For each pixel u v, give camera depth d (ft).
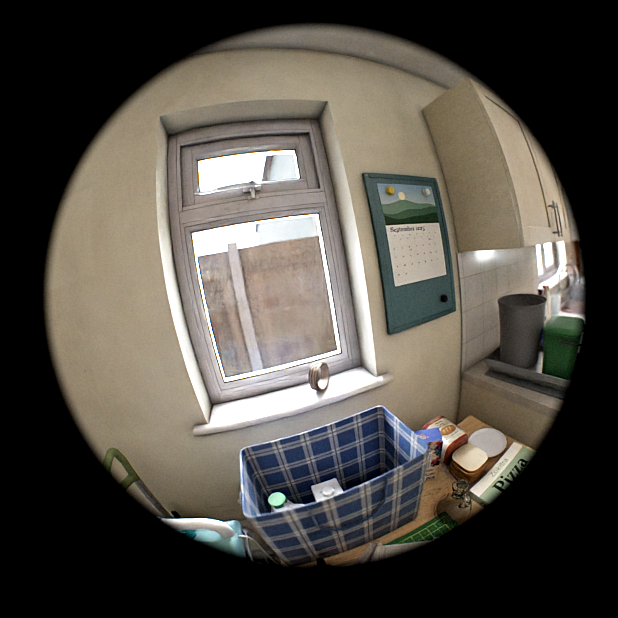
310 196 2.560
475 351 3.035
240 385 2.476
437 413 2.928
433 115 2.373
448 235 2.725
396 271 2.450
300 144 2.542
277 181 2.502
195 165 2.219
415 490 1.238
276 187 2.506
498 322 3.205
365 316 2.546
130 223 1.675
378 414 1.892
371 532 1.179
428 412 2.860
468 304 2.887
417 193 2.488
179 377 1.908
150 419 1.816
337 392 2.331
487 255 2.989
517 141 1.866
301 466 1.718
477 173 2.124
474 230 2.442
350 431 1.826
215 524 1.006
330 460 1.796
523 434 1.799
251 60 1.805
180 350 1.904
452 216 2.739
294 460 1.694
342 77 2.154
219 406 2.317
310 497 1.777
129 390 1.744
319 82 2.078
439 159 2.620
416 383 2.723
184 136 2.058
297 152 2.567
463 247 2.690
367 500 1.102
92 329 1.598
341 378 2.629
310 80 2.045
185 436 1.935
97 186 1.493
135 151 1.591
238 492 2.129
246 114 2.128
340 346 2.874
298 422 2.286
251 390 2.511
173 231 2.151
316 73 2.054
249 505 1.081
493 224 2.138
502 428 2.171
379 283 2.443
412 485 1.215
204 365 2.341
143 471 1.762
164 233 1.938
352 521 1.095
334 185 2.585
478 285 2.941
